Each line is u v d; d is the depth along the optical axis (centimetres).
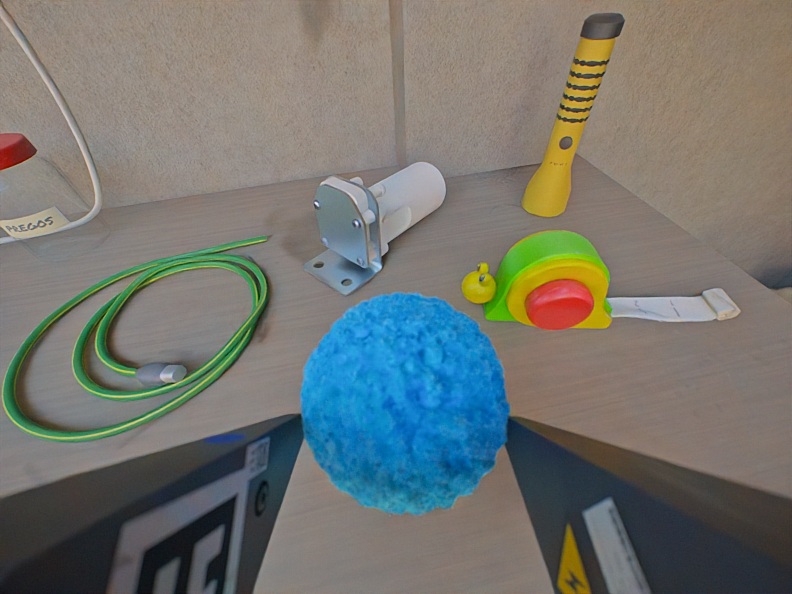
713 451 17.4
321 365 10.3
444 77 31.5
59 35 29.0
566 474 7.3
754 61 43.0
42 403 21.9
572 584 7.0
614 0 35.1
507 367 21.6
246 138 38.0
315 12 31.2
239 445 7.4
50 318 26.5
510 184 37.8
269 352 23.6
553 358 21.8
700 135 49.8
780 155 55.9
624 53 39.1
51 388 22.7
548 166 30.2
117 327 26.3
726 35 39.9
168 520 5.0
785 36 41.4
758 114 49.1
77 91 32.0
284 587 14.7
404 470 8.6
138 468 5.8
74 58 30.2
